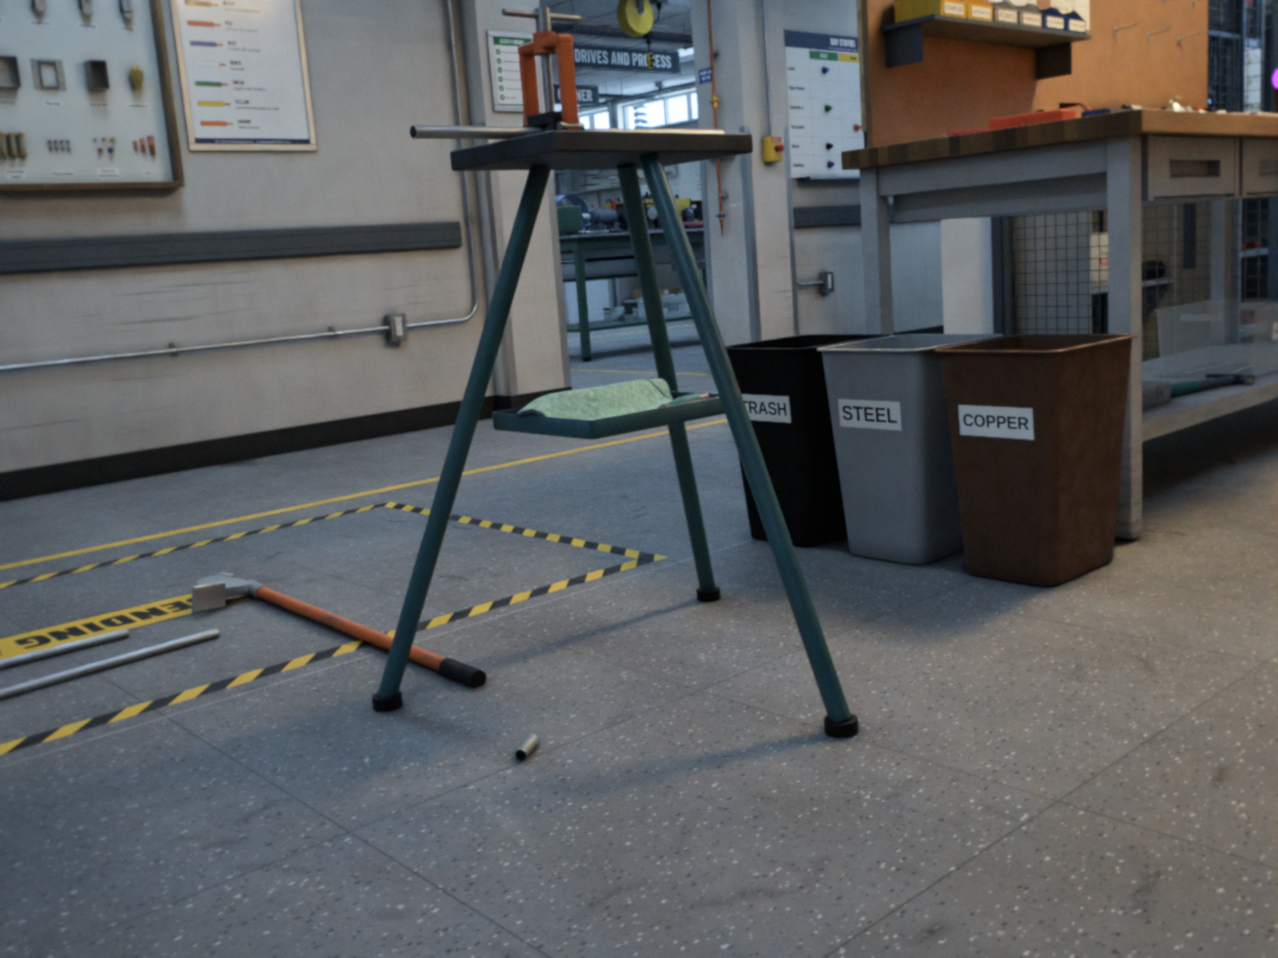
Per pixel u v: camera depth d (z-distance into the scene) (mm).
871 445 2545
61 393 4321
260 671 2157
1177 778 1489
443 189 5307
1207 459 3429
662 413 1863
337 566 2907
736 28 6292
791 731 1720
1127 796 1452
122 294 4435
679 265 1770
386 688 1915
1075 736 1633
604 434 1788
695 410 1910
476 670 1993
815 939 1200
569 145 1666
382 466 4385
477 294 5430
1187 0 4053
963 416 2358
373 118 5054
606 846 1422
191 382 4631
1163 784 1476
